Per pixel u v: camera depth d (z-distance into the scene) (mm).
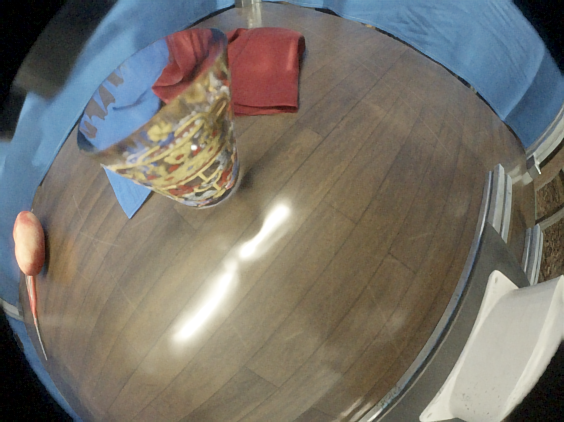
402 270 143
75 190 170
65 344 97
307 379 117
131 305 132
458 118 199
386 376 114
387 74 219
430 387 78
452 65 234
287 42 192
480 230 140
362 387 112
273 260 148
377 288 139
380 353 122
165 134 66
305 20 277
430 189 165
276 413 105
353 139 181
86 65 169
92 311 125
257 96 194
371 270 144
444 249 147
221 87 77
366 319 132
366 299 137
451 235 151
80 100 207
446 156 178
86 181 173
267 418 103
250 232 154
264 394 112
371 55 235
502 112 202
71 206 163
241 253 149
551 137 95
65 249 144
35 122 108
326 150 177
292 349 126
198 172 104
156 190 107
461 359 80
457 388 64
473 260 130
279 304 137
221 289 140
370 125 187
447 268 141
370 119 190
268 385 116
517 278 97
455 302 121
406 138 183
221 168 122
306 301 138
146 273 142
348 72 216
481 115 209
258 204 161
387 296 137
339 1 262
